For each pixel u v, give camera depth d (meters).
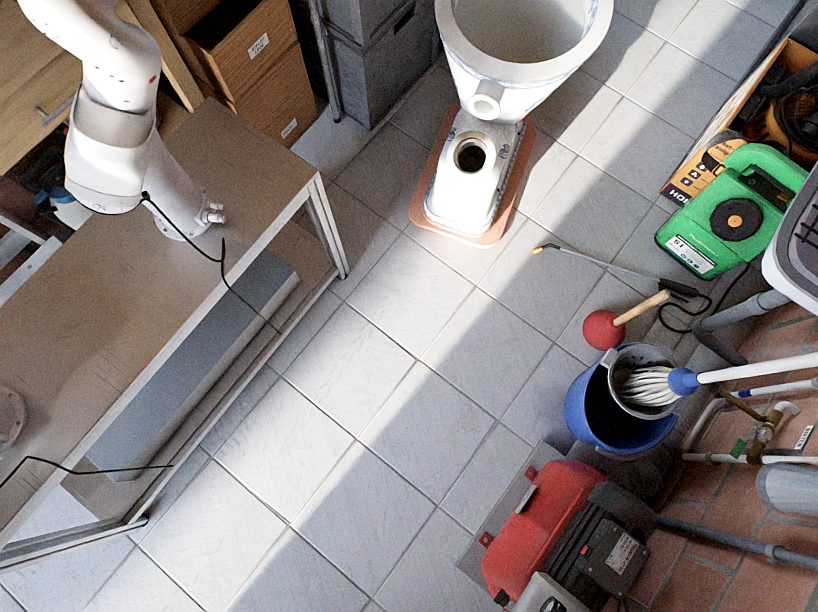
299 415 1.606
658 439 1.357
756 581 0.953
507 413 1.607
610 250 1.754
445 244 1.761
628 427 1.574
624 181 1.825
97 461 1.329
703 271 1.663
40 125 1.048
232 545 1.505
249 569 1.488
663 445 1.533
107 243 1.039
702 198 1.502
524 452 1.575
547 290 1.716
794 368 0.904
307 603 1.464
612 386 1.365
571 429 1.561
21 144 1.040
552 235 1.769
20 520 0.929
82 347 0.981
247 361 1.500
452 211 1.667
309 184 1.088
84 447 0.964
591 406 1.608
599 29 1.277
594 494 1.132
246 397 1.622
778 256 0.994
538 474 1.389
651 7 2.032
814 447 1.052
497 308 1.699
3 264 1.581
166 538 1.511
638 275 1.713
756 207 1.424
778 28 1.941
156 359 0.989
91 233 1.045
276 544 1.506
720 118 1.645
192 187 0.970
